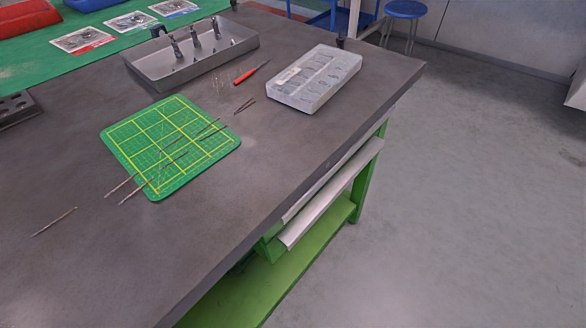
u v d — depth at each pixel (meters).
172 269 0.325
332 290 1.047
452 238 1.163
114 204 0.393
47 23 0.872
